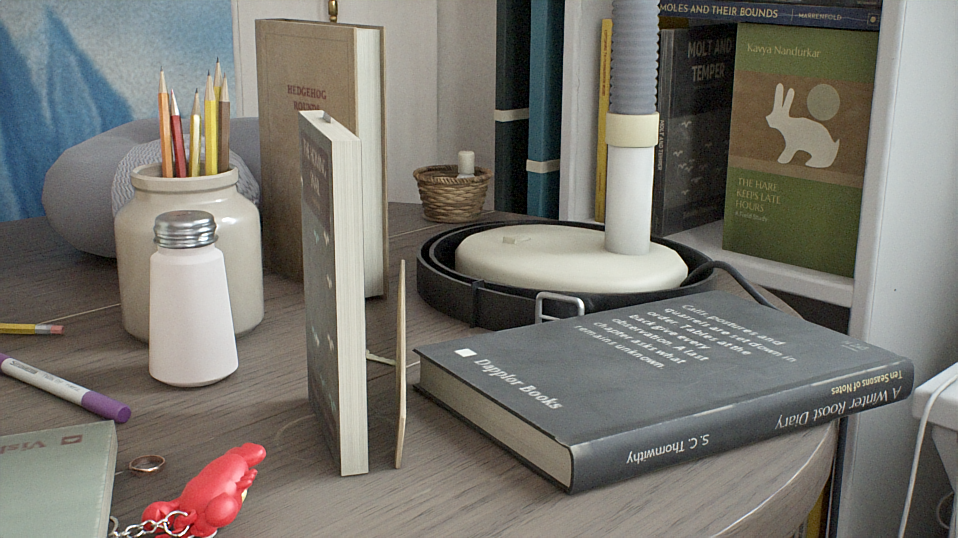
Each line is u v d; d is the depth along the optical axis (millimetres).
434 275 876
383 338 816
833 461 1087
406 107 1395
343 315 575
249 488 585
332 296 580
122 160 947
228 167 819
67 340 808
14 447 582
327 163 565
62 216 974
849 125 996
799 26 1012
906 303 1051
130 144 995
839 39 987
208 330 712
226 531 542
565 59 1179
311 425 664
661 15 1105
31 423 665
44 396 706
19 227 1142
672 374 670
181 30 1381
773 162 1057
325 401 632
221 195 794
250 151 1103
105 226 948
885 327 1027
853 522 1068
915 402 846
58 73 1393
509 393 640
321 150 580
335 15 1364
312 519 554
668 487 589
